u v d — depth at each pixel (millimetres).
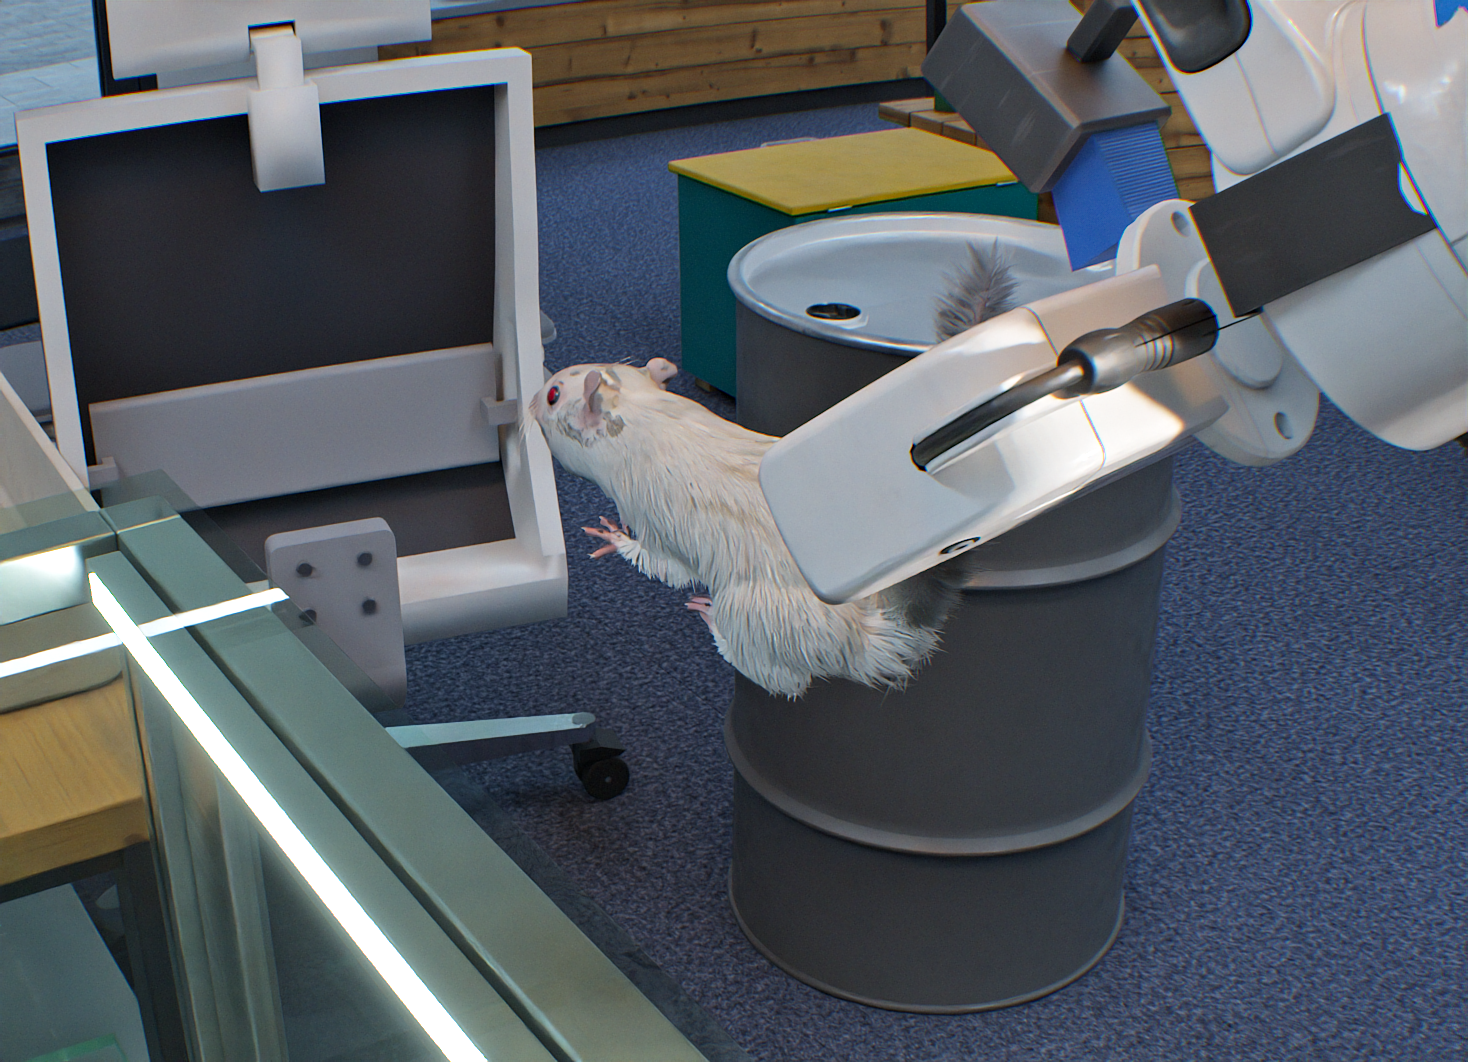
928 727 1849
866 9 5751
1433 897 2104
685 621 2830
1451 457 3271
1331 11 336
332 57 5348
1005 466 351
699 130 5635
